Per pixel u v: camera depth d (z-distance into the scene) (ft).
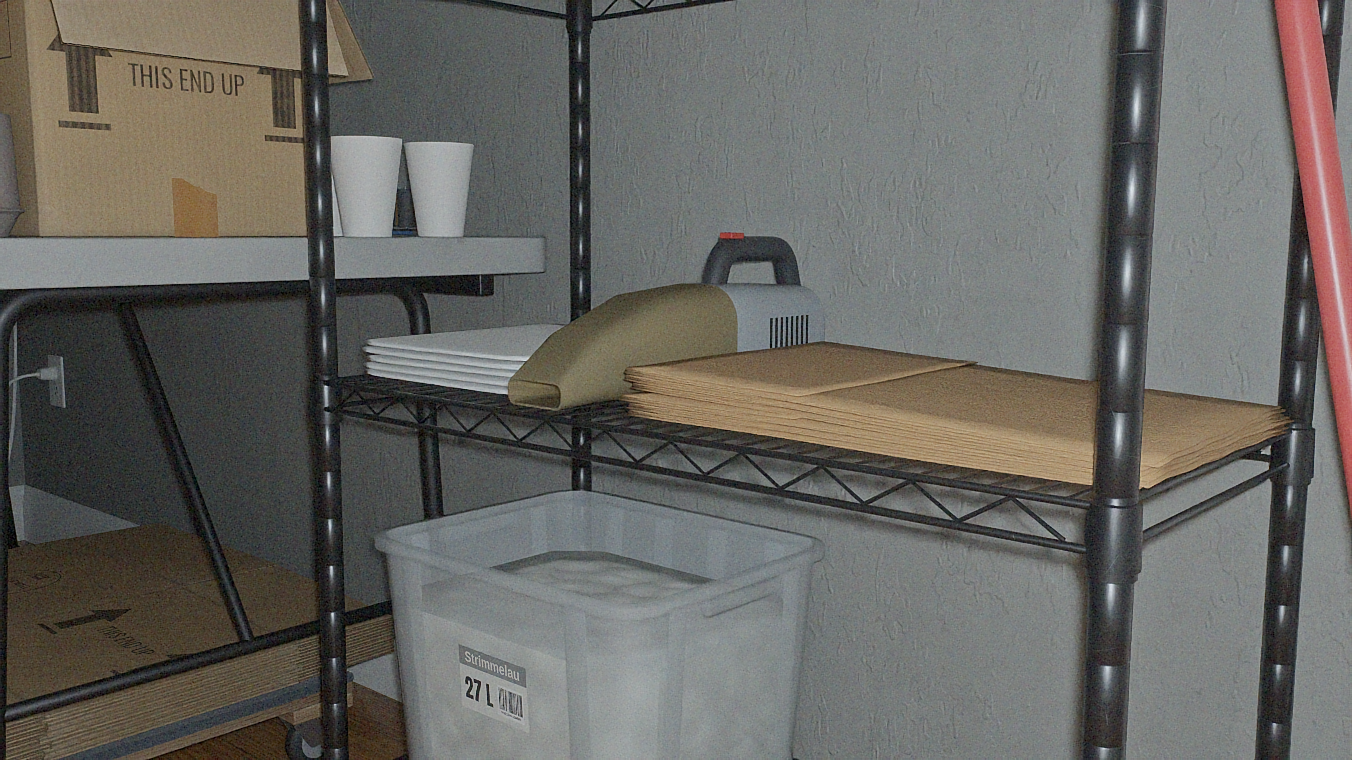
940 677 4.190
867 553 4.343
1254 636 3.491
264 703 5.098
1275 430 3.053
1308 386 3.158
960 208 3.977
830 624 4.480
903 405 2.892
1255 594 3.478
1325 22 3.046
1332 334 2.422
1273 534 3.237
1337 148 2.414
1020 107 3.810
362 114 6.129
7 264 3.492
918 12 4.015
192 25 3.929
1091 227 3.694
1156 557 3.655
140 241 3.770
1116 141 2.216
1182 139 3.496
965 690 4.129
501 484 5.669
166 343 7.751
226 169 4.217
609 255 5.064
